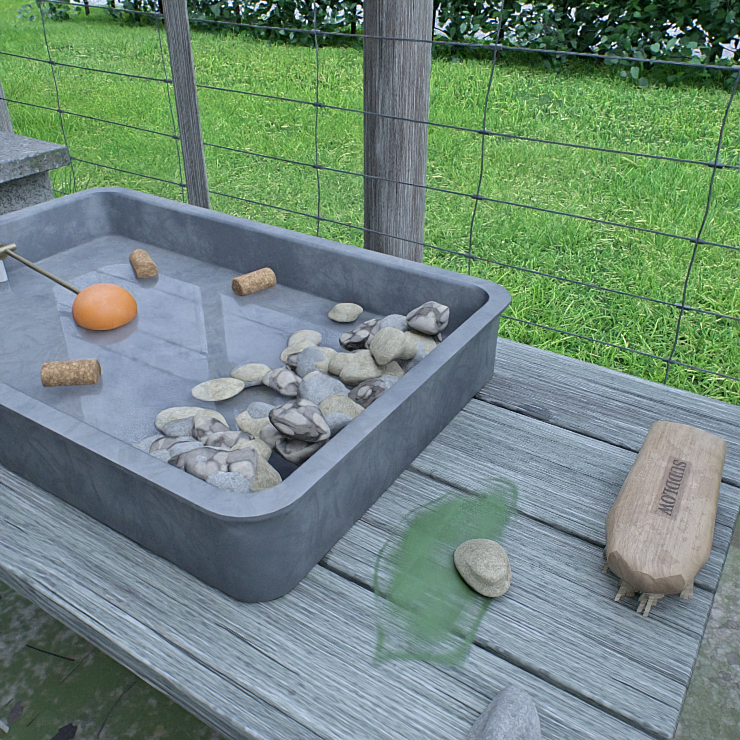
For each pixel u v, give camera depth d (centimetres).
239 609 45.3
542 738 38.2
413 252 117.8
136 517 47.8
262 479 48.3
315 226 211.2
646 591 43.1
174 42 111.0
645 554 43.3
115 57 485.5
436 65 442.4
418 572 47.9
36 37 537.2
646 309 164.5
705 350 146.8
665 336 157.1
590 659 42.4
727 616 94.2
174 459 49.5
